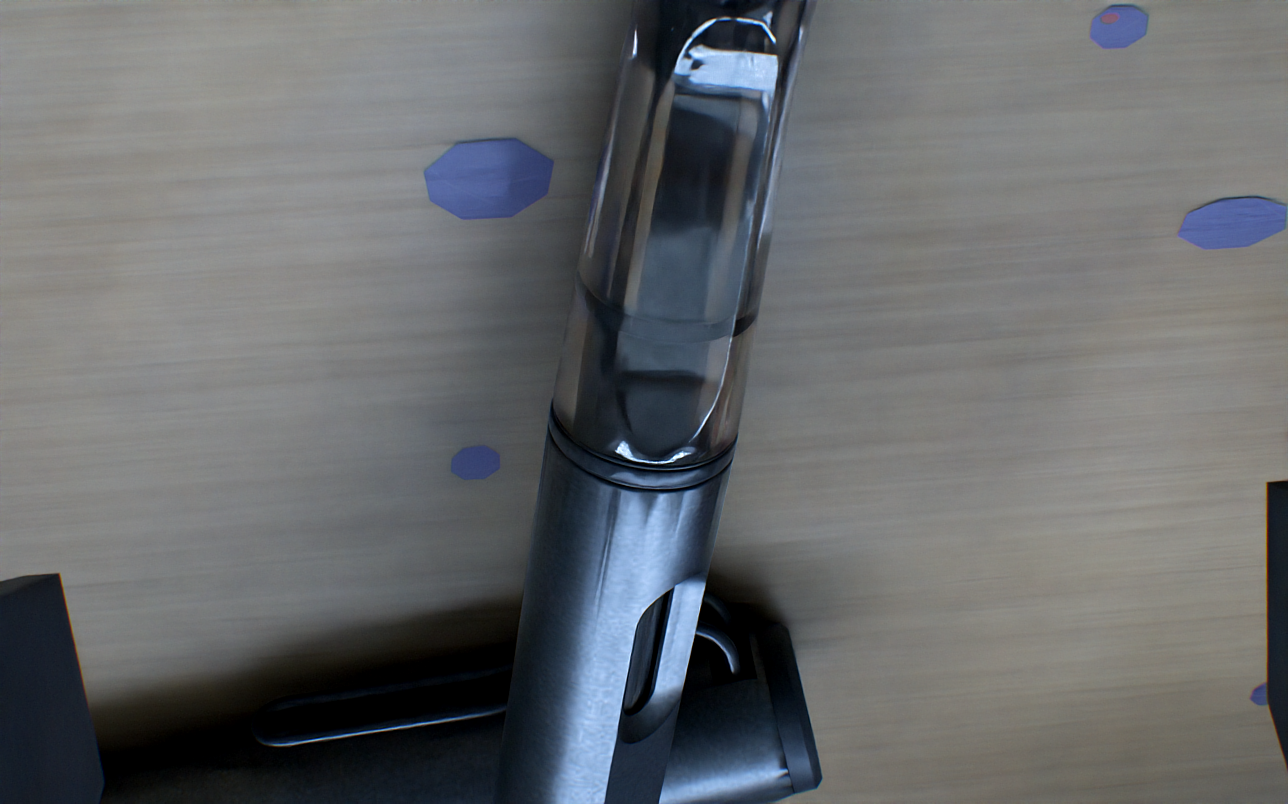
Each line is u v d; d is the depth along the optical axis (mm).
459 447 184
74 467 180
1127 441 194
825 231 173
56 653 99
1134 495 199
